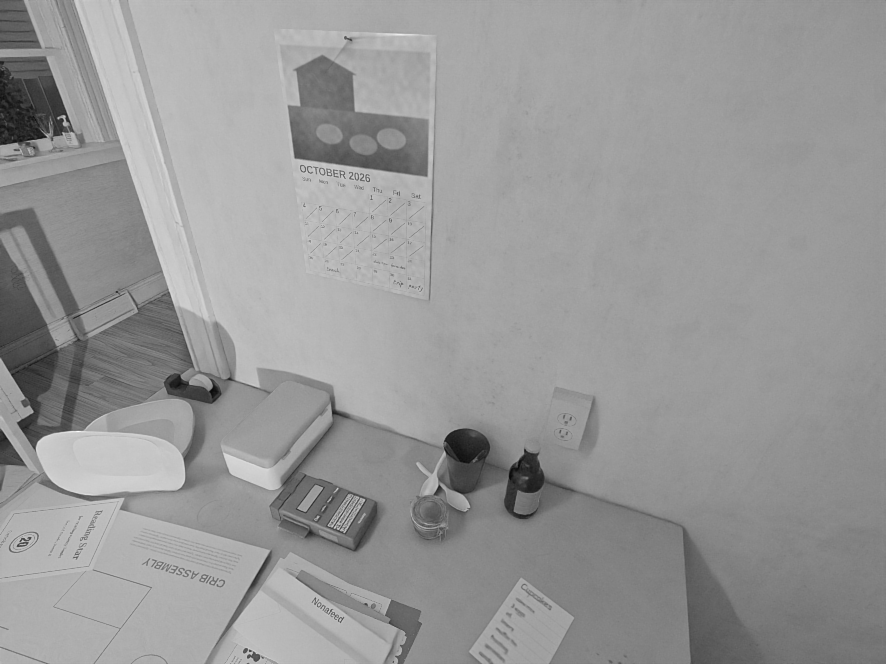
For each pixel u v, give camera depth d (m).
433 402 1.026
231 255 1.027
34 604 0.752
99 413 2.413
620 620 0.777
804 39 0.514
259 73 0.779
